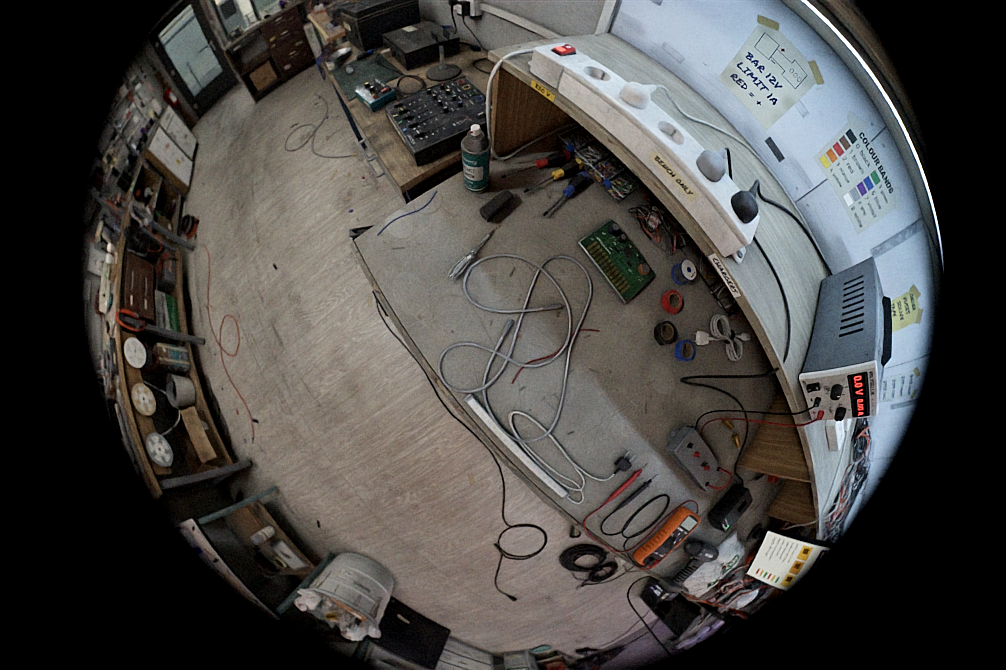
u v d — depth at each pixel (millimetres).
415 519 861
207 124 1708
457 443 1059
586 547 826
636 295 551
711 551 250
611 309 535
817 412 165
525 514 934
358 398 1076
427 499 922
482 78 773
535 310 513
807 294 262
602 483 400
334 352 1138
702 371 499
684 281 573
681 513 340
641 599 568
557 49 293
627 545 328
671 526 322
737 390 483
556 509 374
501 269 544
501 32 735
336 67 774
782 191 342
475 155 478
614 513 369
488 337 495
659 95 368
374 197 1466
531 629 472
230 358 983
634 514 364
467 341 488
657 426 450
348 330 1190
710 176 235
